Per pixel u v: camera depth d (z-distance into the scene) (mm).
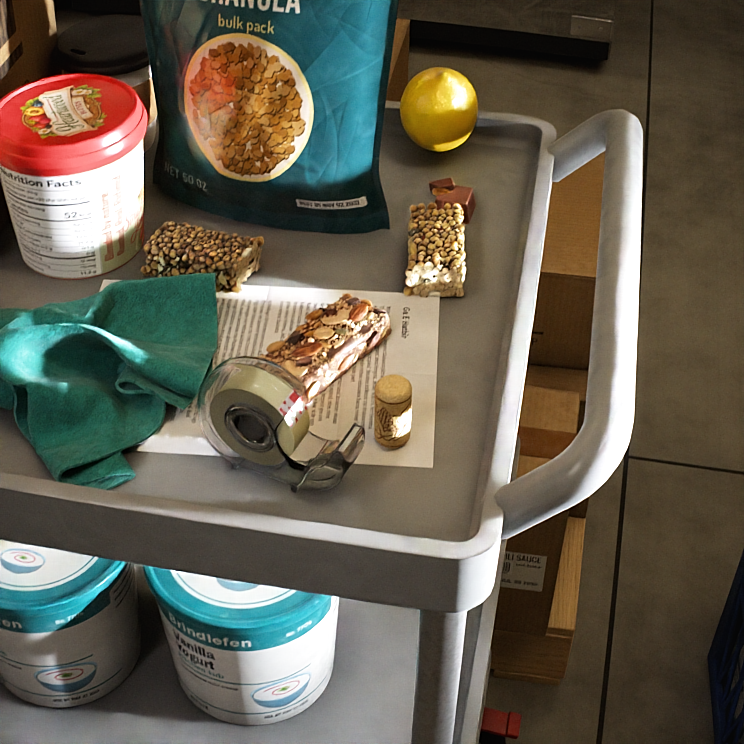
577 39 2920
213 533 705
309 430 786
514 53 3048
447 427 790
